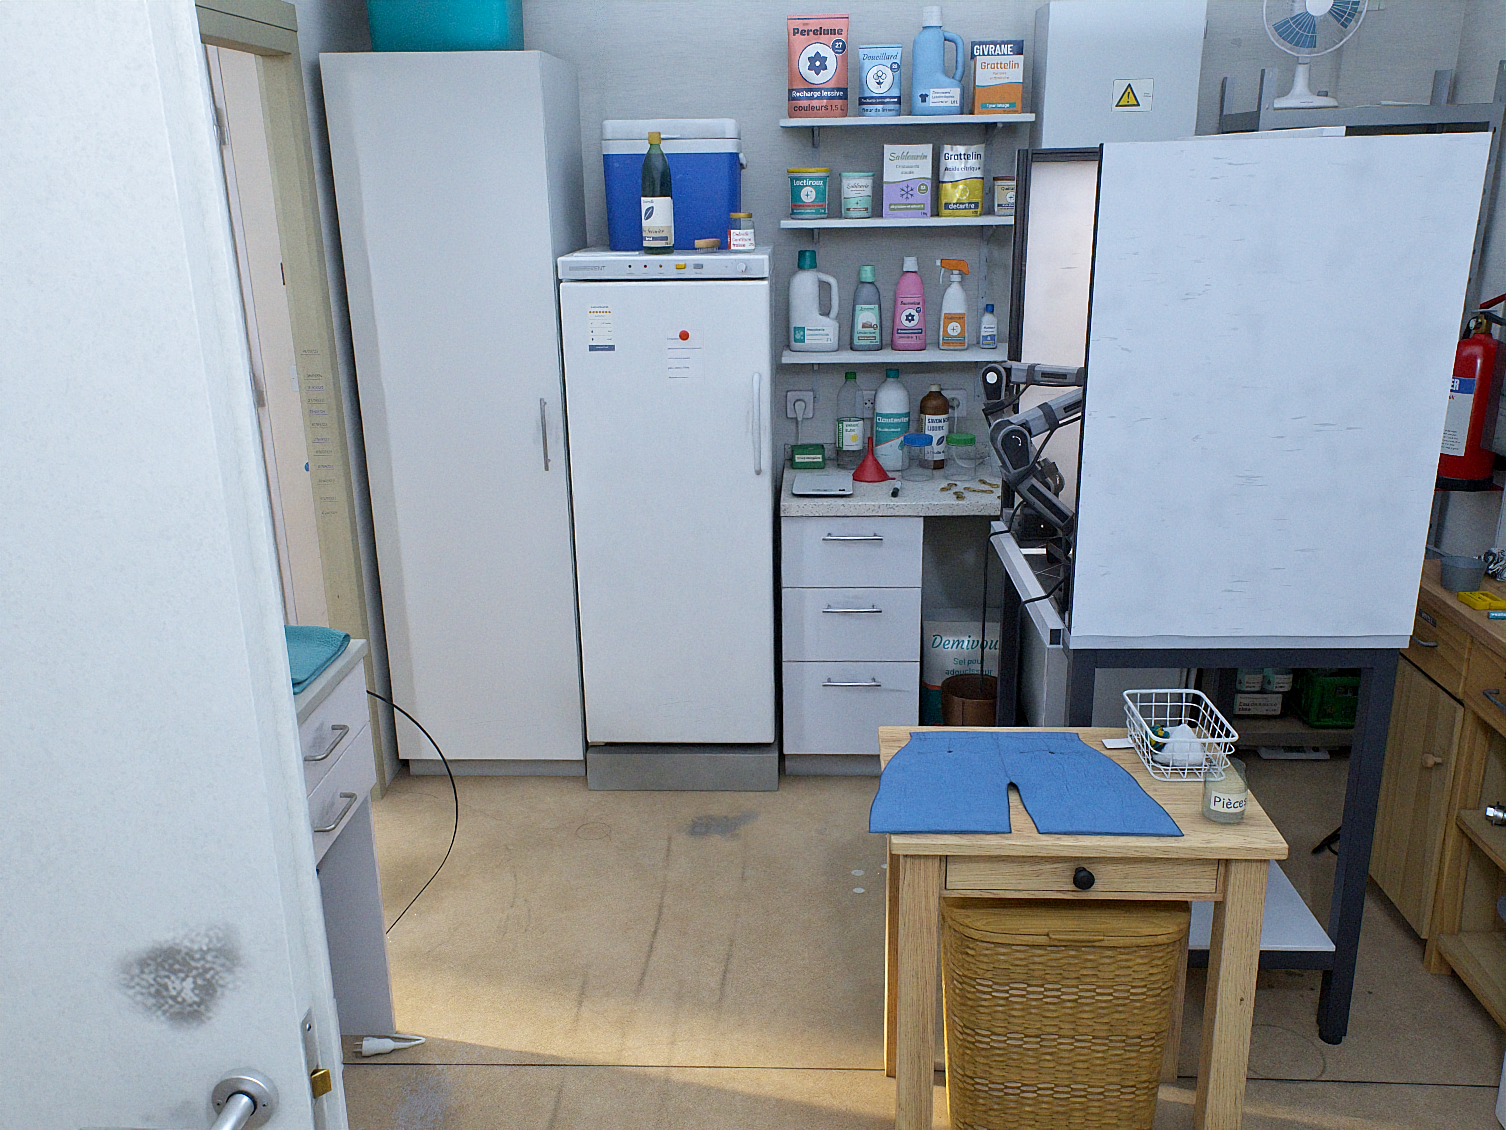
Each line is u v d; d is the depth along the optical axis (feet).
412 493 11.731
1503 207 11.106
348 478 11.478
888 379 12.543
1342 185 7.058
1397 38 11.888
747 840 11.491
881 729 7.982
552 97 11.064
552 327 11.218
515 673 12.233
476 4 10.717
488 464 11.618
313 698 7.303
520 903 10.573
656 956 9.836
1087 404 7.464
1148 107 11.433
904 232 12.570
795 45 11.638
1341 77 12.003
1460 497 11.789
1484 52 11.452
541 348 11.278
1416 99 12.036
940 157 11.894
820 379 13.040
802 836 11.545
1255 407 7.451
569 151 11.817
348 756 7.947
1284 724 12.926
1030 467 8.029
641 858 11.222
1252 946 6.834
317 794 7.458
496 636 12.126
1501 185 11.142
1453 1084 8.425
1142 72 11.351
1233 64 12.003
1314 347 7.326
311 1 10.825
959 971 7.254
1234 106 12.111
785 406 13.139
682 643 11.859
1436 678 9.273
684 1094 8.387
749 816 11.912
